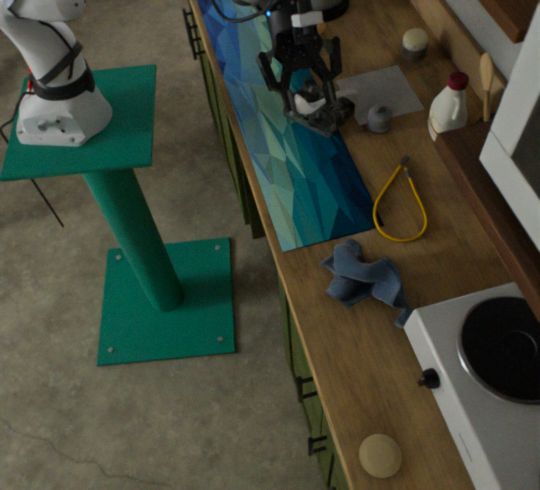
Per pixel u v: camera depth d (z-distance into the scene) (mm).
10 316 2098
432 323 926
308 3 851
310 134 1276
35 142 1264
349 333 1006
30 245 2273
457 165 653
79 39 3004
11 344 2034
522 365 867
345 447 899
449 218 1128
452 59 1383
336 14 1495
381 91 1342
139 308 2067
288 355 1696
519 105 533
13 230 2321
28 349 2019
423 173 1196
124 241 1651
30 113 1223
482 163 631
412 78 1361
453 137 676
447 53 1402
